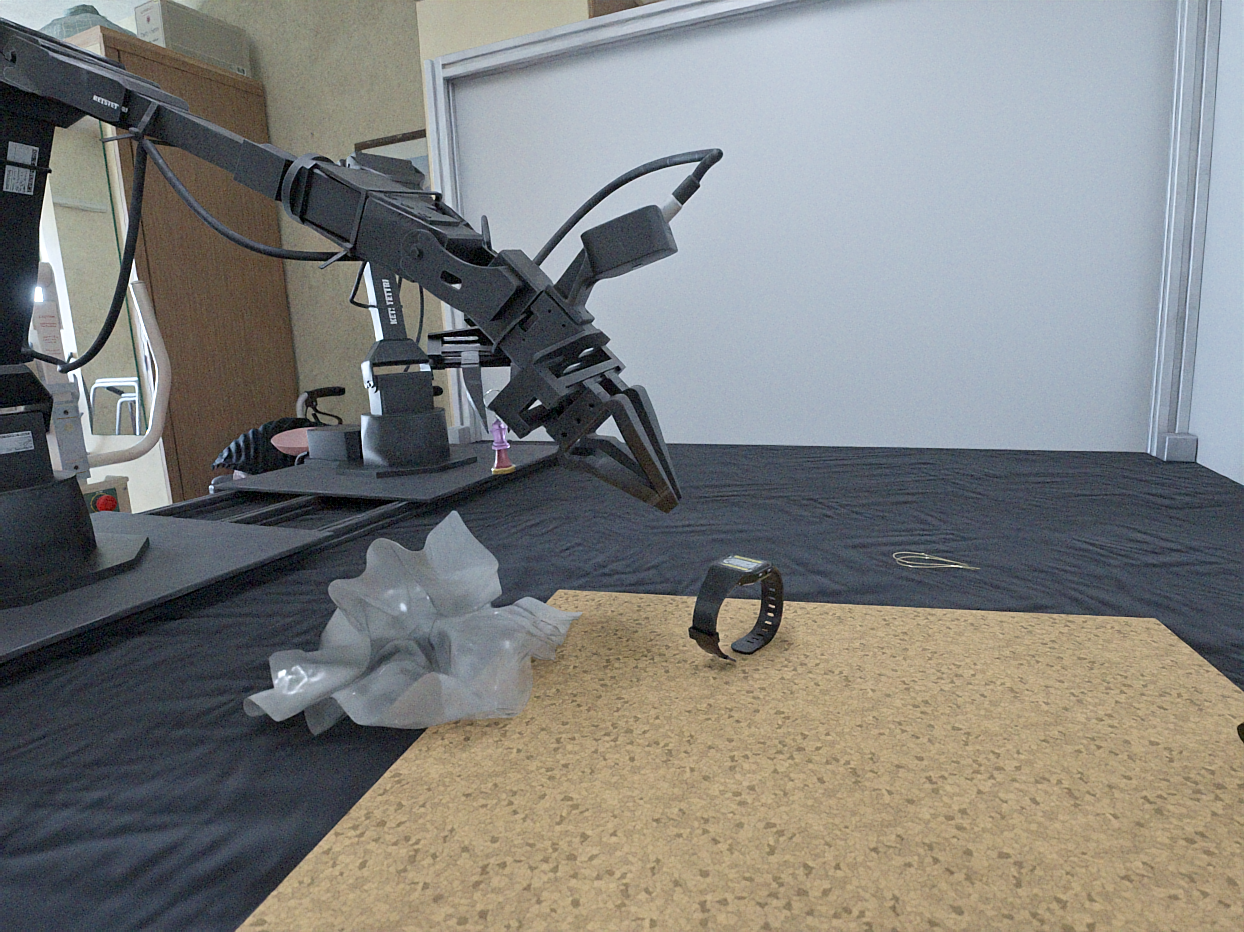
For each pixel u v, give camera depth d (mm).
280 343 2465
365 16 2160
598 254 377
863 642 436
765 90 1121
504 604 536
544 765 325
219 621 525
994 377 1068
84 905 252
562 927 233
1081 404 1028
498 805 298
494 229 1360
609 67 1214
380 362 993
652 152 1212
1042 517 700
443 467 974
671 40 1164
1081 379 1022
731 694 381
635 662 425
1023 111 990
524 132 1298
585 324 410
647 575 587
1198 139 890
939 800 287
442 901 246
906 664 405
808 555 619
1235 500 726
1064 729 331
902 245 1085
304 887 255
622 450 438
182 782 326
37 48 409
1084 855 252
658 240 370
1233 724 326
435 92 1322
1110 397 1012
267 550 619
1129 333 989
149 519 760
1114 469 903
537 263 461
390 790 311
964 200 1040
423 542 716
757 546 652
